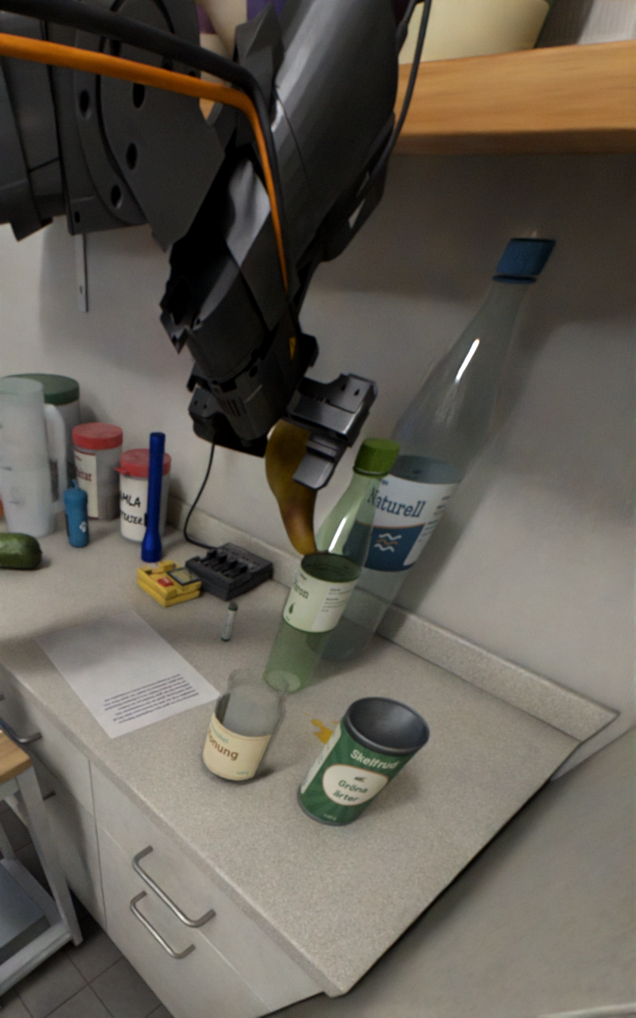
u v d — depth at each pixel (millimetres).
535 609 458
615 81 200
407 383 440
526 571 448
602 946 162
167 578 607
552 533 419
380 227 398
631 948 148
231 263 210
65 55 143
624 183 301
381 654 564
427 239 380
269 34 166
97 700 502
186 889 511
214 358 245
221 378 259
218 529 693
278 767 450
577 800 362
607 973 147
